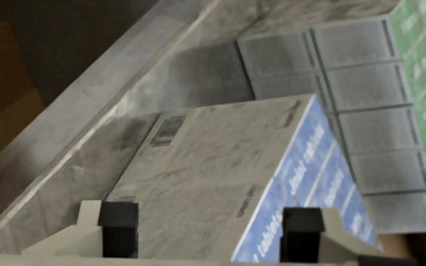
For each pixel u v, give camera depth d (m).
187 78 0.623
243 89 0.673
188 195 0.521
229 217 0.491
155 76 0.598
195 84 0.629
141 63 0.603
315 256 0.266
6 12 1.579
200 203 0.511
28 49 1.599
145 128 0.587
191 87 0.626
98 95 0.585
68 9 1.518
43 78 1.617
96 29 1.514
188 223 0.502
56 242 0.257
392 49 0.614
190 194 0.520
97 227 0.266
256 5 0.695
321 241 0.263
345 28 0.624
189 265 0.230
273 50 0.658
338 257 0.257
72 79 1.589
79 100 0.590
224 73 0.656
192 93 0.626
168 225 0.509
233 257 0.469
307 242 0.264
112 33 1.504
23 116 1.191
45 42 1.574
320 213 0.272
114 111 0.566
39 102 1.214
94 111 0.566
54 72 1.599
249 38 0.663
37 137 0.566
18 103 1.186
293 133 0.522
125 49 0.635
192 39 0.631
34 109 1.206
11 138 1.173
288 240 0.265
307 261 0.266
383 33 0.612
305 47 0.645
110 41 1.514
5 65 1.174
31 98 1.203
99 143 0.554
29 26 1.572
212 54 0.647
